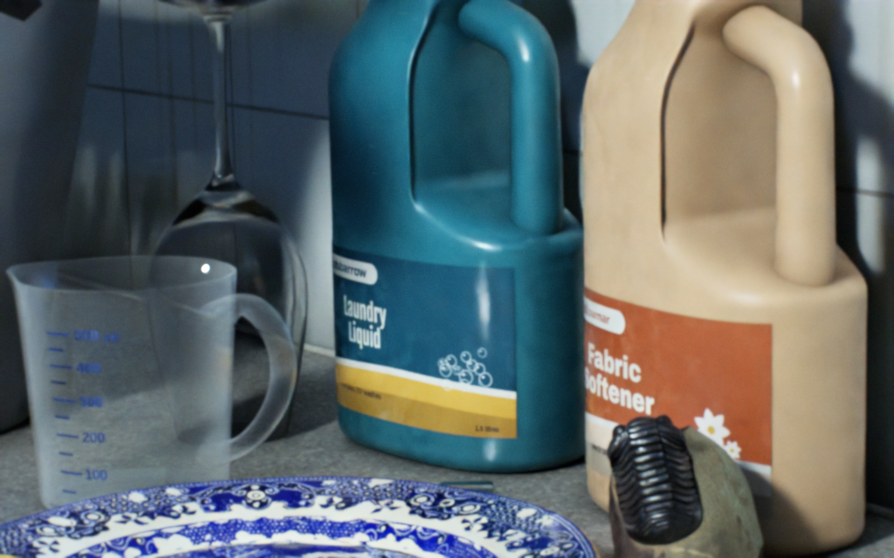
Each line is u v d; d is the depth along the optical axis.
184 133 1.583
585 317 1.079
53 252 1.263
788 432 0.986
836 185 1.080
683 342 1.003
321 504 1.035
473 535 0.988
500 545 0.971
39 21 1.198
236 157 1.529
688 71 1.005
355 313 1.195
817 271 0.983
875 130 1.056
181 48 1.573
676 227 1.011
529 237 1.133
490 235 1.131
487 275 1.130
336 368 1.226
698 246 1.004
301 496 1.043
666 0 1.007
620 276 1.037
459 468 1.157
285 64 1.466
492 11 1.140
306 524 1.024
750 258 0.999
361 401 1.200
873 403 1.076
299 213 1.472
